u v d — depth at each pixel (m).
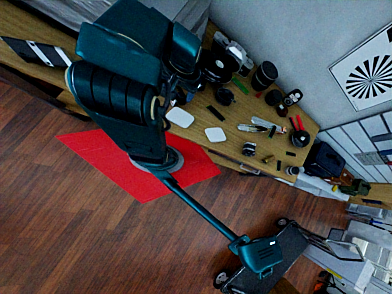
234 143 0.557
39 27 0.285
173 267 1.161
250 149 0.554
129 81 0.140
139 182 0.476
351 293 2.453
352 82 0.532
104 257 0.915
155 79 0.158
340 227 2.894
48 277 0.793
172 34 0.201
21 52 0.257
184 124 0.440
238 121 0.555
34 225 0.745
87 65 0.124
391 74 0.468
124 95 0.138
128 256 0.985
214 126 0.505
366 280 1.679
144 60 0.151
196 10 0.317
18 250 0.726
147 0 0.256
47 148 0.739
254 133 0.603
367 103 0.606
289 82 0.614
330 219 2.606
